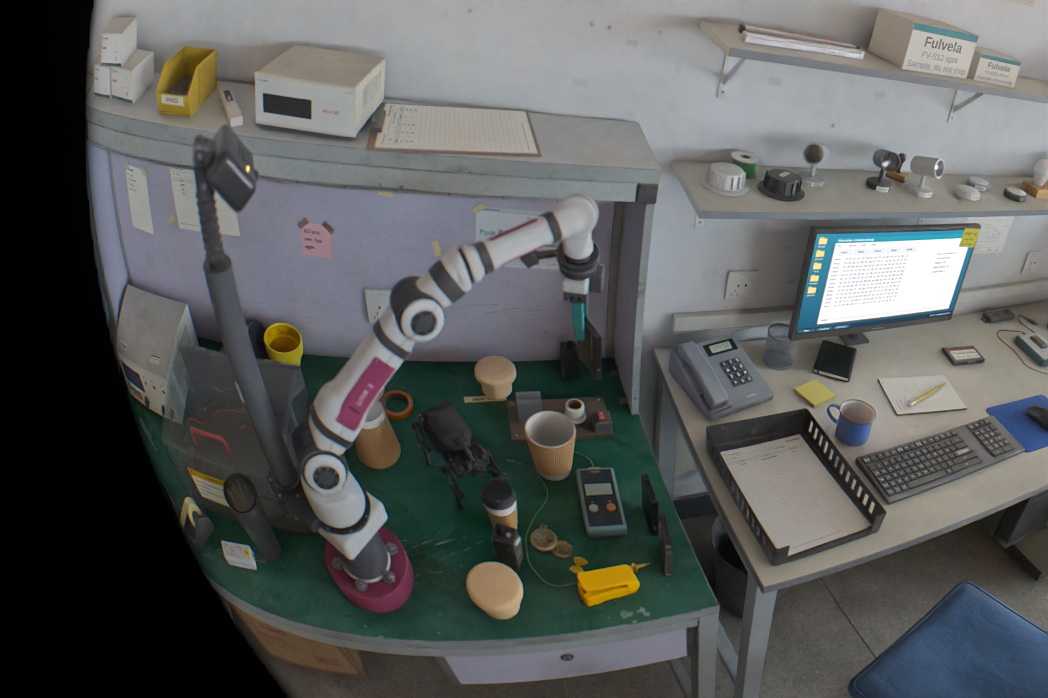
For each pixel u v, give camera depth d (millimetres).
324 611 357
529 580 695
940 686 1026
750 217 1238
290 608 292
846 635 1468
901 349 1826
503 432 957
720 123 1386
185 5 473
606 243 1237
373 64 774
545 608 663
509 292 1112
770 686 1216
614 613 722
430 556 616
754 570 939
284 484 397
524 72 1062
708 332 1543
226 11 567
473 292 1055
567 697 912
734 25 1316
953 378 1761
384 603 458
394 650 424
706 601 825
